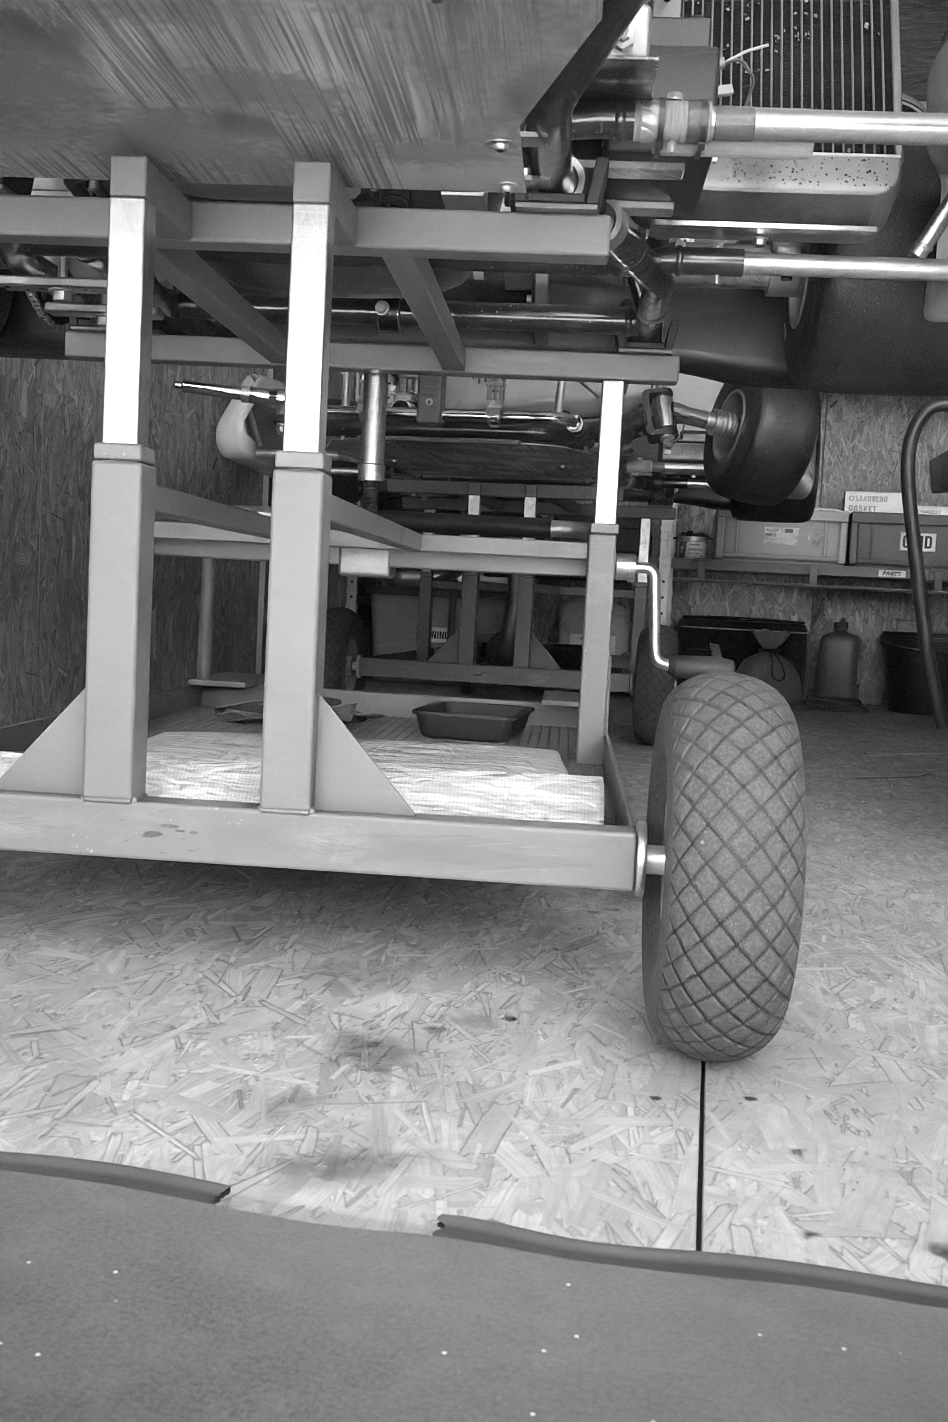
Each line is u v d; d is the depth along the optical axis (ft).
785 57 4.128
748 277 5.201
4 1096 2.602
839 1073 2.980
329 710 3.074
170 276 3.783
